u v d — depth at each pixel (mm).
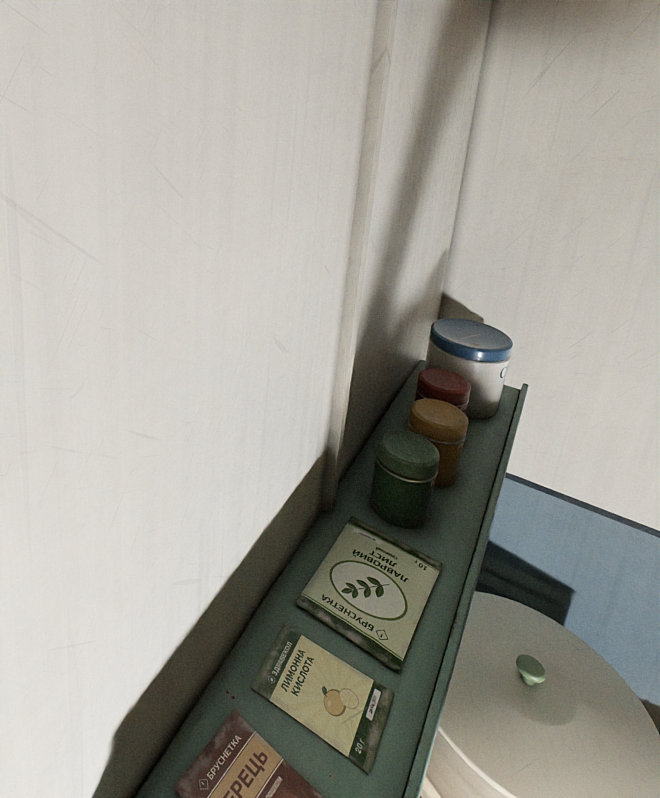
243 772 398
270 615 515
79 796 334
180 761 408
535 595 1042
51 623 280
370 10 467
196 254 323
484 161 934
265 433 461
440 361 808
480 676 845
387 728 428
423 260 834
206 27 288
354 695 447
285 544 561
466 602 514
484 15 847
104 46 234
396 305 749
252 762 404
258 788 389
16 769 280
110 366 278
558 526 990
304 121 405
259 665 473
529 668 825
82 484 279
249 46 325
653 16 766
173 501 357
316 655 478
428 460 591
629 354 869
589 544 965
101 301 263
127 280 276
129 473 310
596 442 924
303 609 521
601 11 799
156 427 324
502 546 1061
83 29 223
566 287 901
